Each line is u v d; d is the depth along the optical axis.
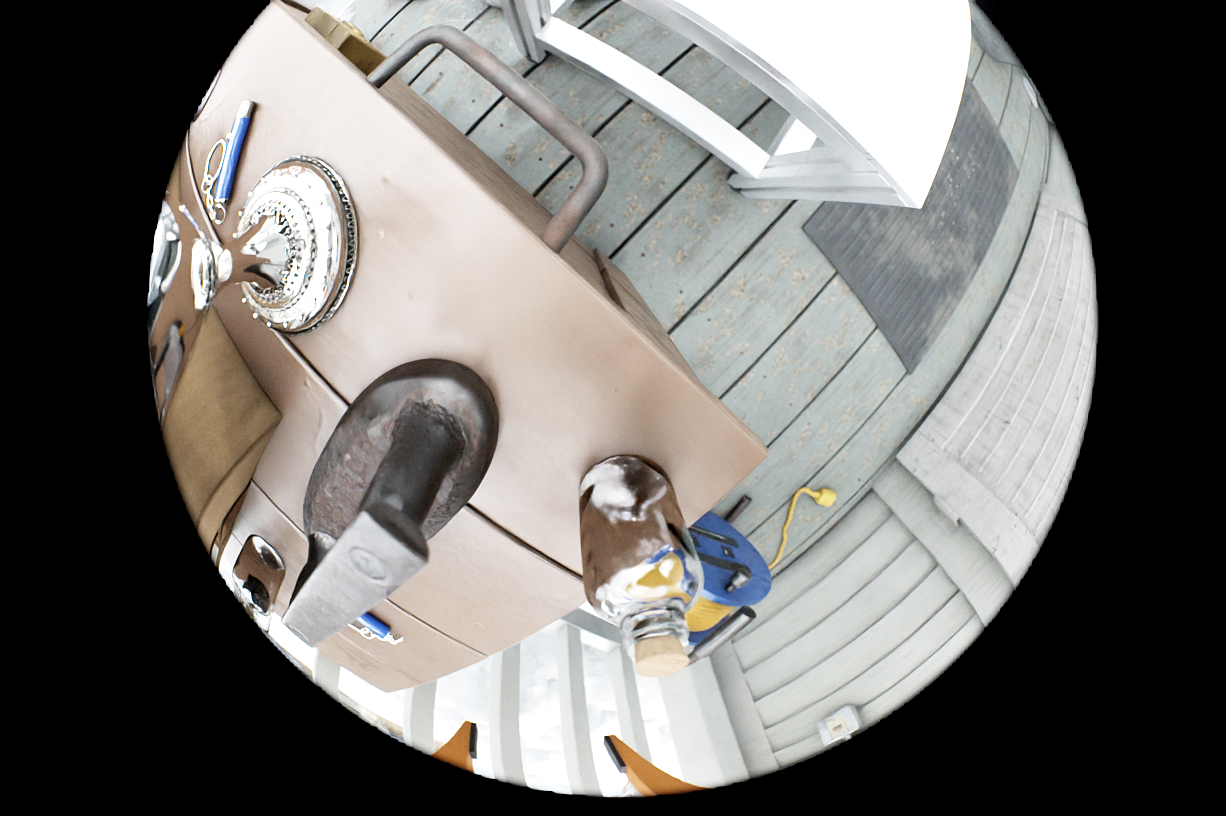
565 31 0.476
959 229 0.734
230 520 0.150
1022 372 0.619
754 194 0.619
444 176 0.159
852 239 0.715
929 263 0.743
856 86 0.258
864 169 0.308
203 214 0.142
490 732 0.341
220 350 0.146
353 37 0.173
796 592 0.825
